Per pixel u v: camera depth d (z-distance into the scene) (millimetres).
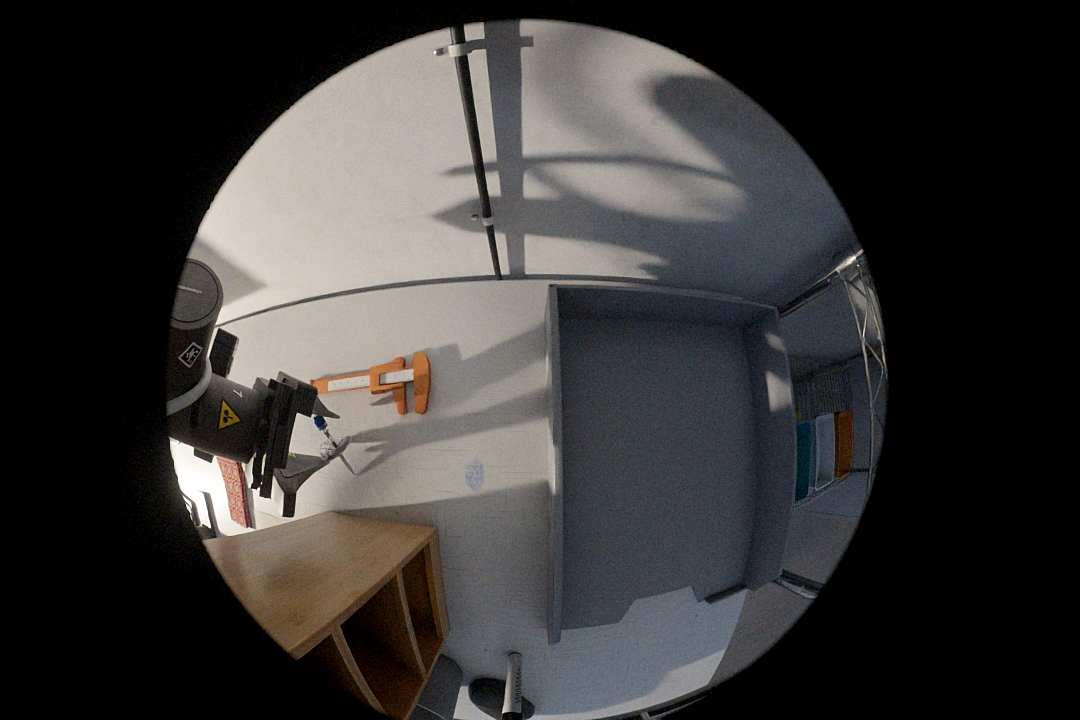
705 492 240
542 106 108
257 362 277
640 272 286
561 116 114
